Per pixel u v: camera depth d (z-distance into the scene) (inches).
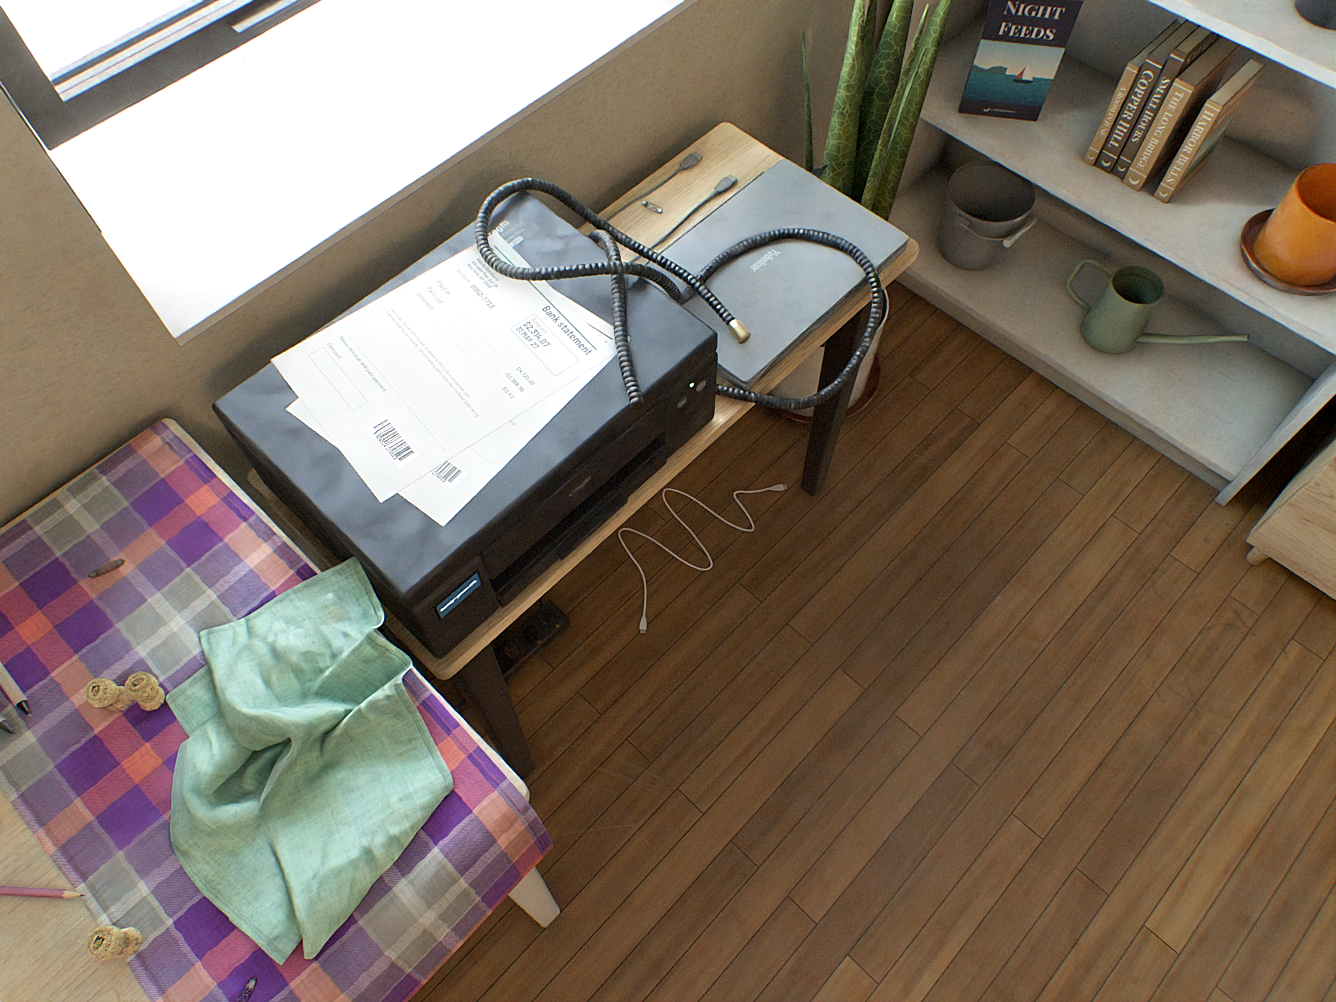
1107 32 67.54
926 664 65.98
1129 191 63.95
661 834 60.81
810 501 72.12
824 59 63.87
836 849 60.29
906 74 50.67
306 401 39.22
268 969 30.73
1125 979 56.77
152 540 38.06
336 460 37.91
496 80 47.35
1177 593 68.33
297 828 32.45
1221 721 63.97
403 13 49.84
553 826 61.10
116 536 38.16
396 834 31.82
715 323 47.95
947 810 61.37
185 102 46.73
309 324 44.83
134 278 41.46
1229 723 63.90
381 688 33.75
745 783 62.27
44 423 37.95
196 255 42.07
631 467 43.04
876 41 67.48
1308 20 50.64
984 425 75.20
